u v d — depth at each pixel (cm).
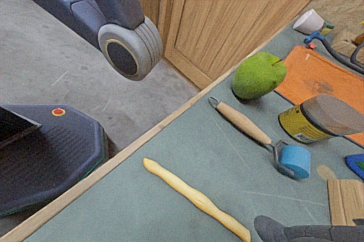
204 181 15.7
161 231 12.2
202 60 134.7
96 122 74.0
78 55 121.8
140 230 11.8
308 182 21.1
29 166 57.8
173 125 18.1
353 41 63.1
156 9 124.3
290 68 39.7
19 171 56.4
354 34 69.7
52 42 119.5
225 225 13.5
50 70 106.7
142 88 127.8
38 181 56.3
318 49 58.3
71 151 63.7
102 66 124.7
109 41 20.5
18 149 59.4
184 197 14.1
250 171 18.6
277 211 17.0
